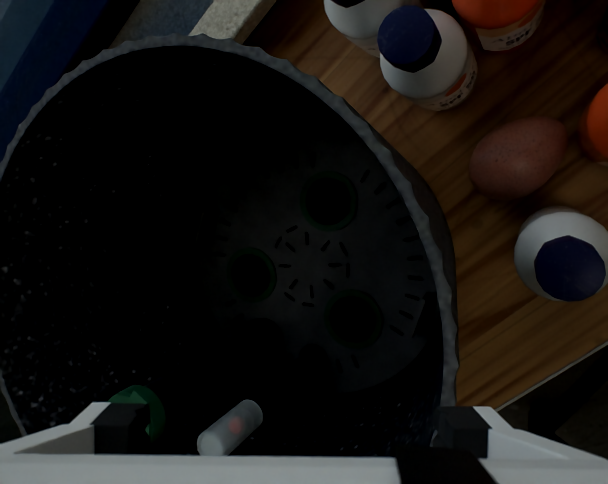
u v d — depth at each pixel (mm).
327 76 489
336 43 482
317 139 426
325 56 488
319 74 493
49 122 297
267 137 441
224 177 468
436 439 136
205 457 86
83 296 385
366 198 414
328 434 385
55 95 280
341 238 427
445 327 204
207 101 338
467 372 466
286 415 424
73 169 340
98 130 326
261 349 434
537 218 342
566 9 400
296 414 425
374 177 409
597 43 394
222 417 411
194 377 353
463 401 470
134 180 390
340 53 481
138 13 499
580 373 1113
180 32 481
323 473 80
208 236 476
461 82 369
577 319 423
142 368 408
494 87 429
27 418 329
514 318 443
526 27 361
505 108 427
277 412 428
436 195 459
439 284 203
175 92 315
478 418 125
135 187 396
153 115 338
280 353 465
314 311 445
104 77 278
